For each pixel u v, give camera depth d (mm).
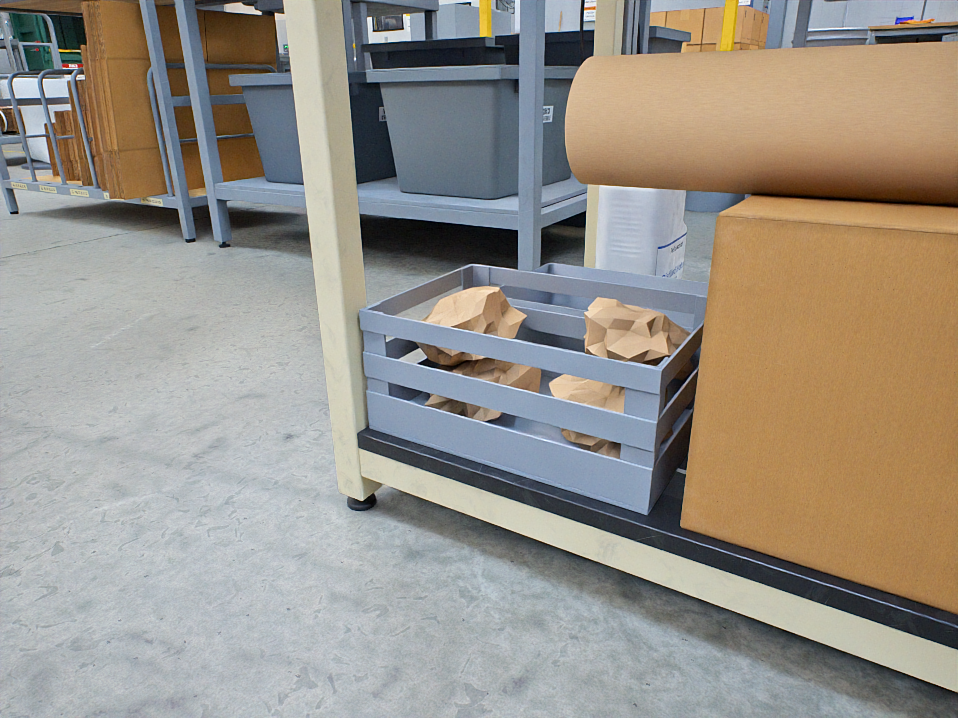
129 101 2065
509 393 623
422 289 777
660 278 970
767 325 474
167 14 2078
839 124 477
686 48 5603
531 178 1456
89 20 1950
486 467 665
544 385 831
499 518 665
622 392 653
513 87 1563
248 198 1969
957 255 401
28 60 9947
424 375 673
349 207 662
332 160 631
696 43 5550
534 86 1383
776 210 476
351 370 712
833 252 436
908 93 454
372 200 1721
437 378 665
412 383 686
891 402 447
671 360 554
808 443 486
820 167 498
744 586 542
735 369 497
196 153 2319
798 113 489
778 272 458
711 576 556
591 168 599
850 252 431
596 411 578
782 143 500
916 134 455
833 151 486
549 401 601
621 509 595
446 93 1582
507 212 1521
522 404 619
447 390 663
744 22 5353
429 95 1609
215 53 2259
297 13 589
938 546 461
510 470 654
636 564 593
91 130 2398
